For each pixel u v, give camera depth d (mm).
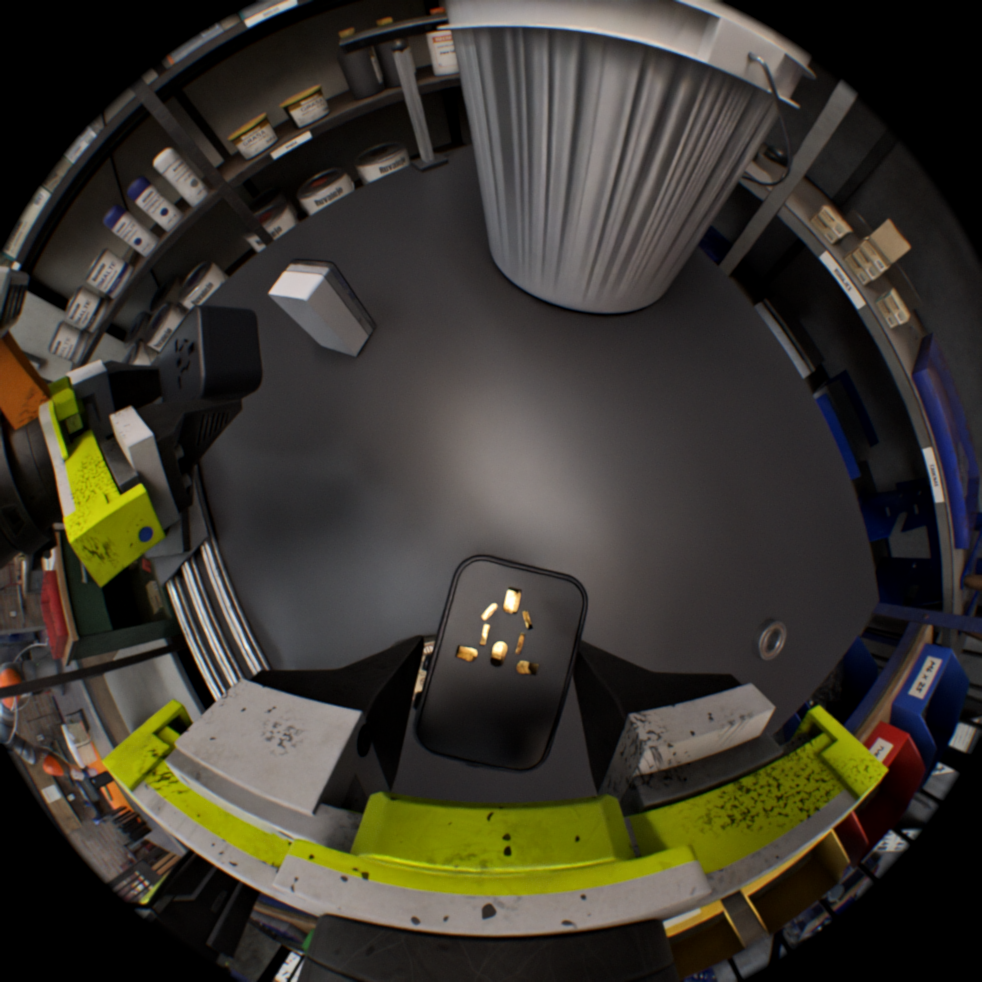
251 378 125
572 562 301
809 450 287
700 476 298
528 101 94
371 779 52
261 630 317
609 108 81
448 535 312
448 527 313
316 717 51
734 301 316
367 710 58
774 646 256
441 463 320
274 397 348
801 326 546
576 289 280
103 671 488
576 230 201
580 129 104
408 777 285
